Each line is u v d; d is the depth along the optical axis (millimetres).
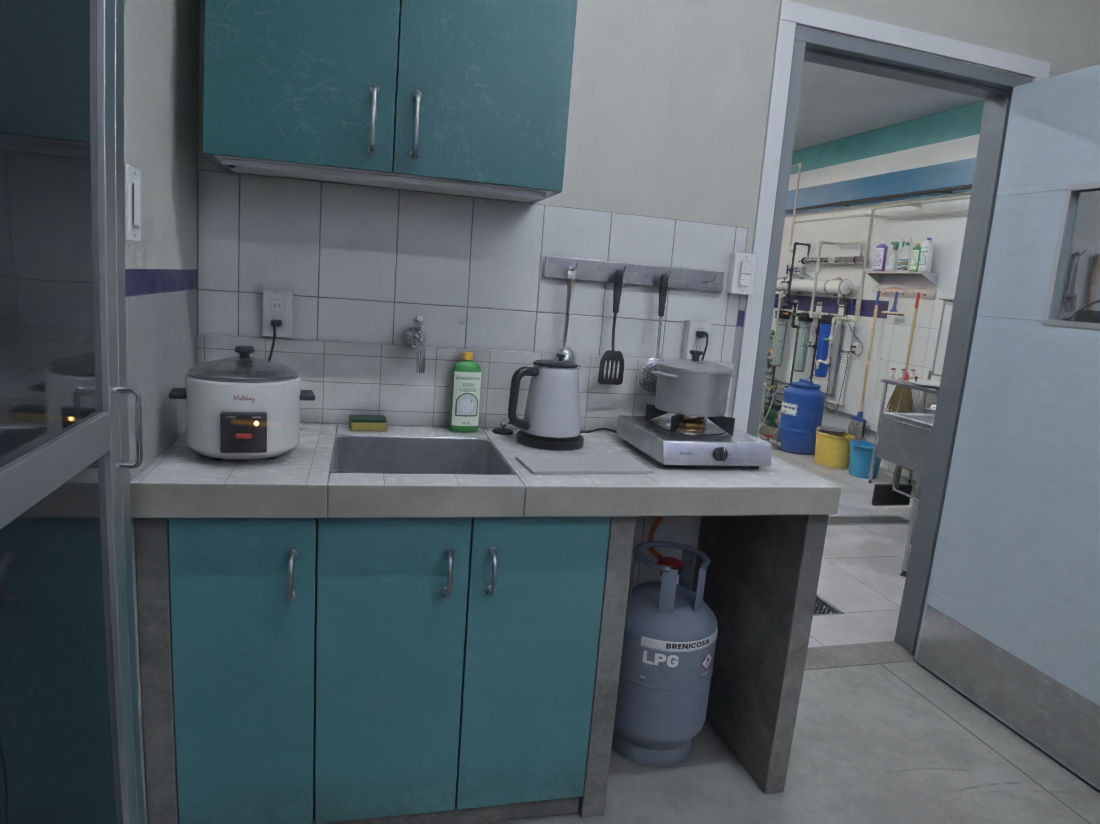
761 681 1917
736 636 2053
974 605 2411
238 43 1482
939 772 2018
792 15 2075
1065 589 2091
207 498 1355
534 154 1680
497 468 1788
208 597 1420
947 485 2547
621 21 1967
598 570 1626
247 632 1452
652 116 2040
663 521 2295
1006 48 2288
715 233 2154
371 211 1899
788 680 1824
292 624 1473
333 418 1964
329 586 1477
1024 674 2210
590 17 1945
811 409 6219
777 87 2106
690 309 2181
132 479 1335
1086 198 2483
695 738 2107
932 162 5459
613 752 2013
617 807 1794
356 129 1573
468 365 1954
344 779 1568
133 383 1334
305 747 1531
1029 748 2159
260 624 1456
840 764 2029
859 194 6284
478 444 1933
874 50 2170
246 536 1416
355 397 1968
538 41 1633
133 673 1216
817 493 1701
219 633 1438
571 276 2013
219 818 1512
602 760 1728
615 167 2041
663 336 2177
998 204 2364
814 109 5667
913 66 2227
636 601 1959
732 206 2152
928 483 2691
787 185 2181
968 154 5122
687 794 1861
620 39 1976
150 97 1361
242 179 1806
